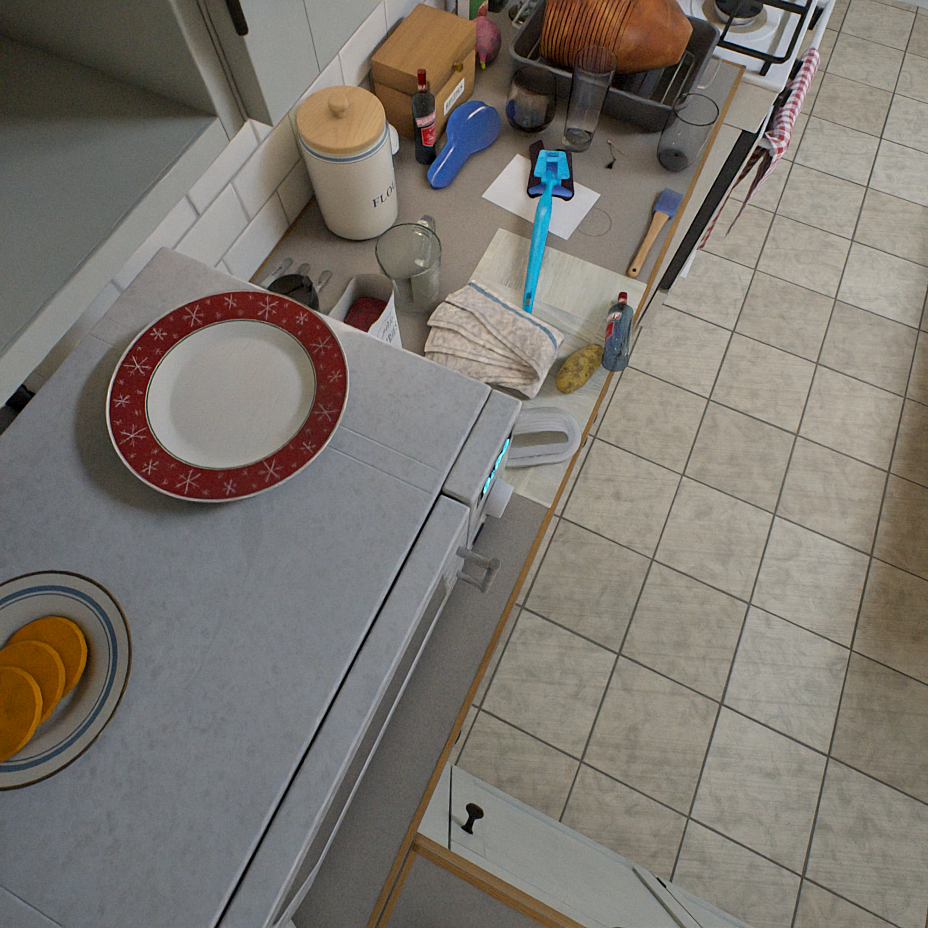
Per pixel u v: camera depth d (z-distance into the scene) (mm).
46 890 358
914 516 1720
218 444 462
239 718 396
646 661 1559
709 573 1649
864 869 1391
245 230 834
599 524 1697
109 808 375
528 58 1049
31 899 357
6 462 462
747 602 1622
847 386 1879
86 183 304
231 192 772
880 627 1600
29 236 291
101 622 401
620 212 954
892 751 1486
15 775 364
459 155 984
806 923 1350
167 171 308
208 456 458
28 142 315
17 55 340
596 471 1758
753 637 1585
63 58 340
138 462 443
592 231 938
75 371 493
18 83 331
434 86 905
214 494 434
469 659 694
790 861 1396
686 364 1902
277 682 404
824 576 1651
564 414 804
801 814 1432
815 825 1424
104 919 353
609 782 1451
